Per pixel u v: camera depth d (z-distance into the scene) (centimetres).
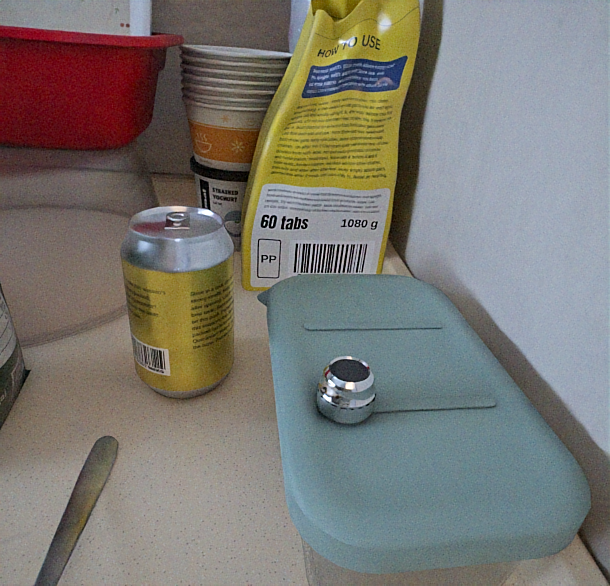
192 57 42.3
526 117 25.7
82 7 47.0
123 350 34.8
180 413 29.7
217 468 26.2
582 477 17.5
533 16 25.3
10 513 22.9
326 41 37.6
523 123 26.0
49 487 24.3
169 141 61.4
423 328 26.0
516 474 17.6
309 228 41.8
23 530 22.2
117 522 22.9
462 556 15.3
